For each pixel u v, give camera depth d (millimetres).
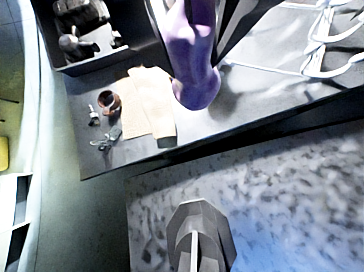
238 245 347
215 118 343
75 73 419
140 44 73
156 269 366
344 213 334
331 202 339
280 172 363
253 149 384
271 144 380
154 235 381
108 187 1262
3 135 1535
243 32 94
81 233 1218
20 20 1809
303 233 335
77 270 1167
